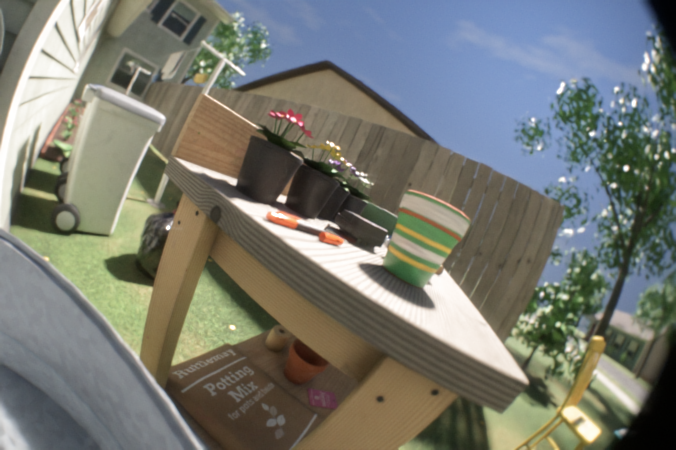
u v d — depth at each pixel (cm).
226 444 33.6
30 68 33.3
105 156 100.0
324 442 18.1
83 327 14.1
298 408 52.0
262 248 23.0
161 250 109.7
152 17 526.9
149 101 605.4
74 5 43.4
